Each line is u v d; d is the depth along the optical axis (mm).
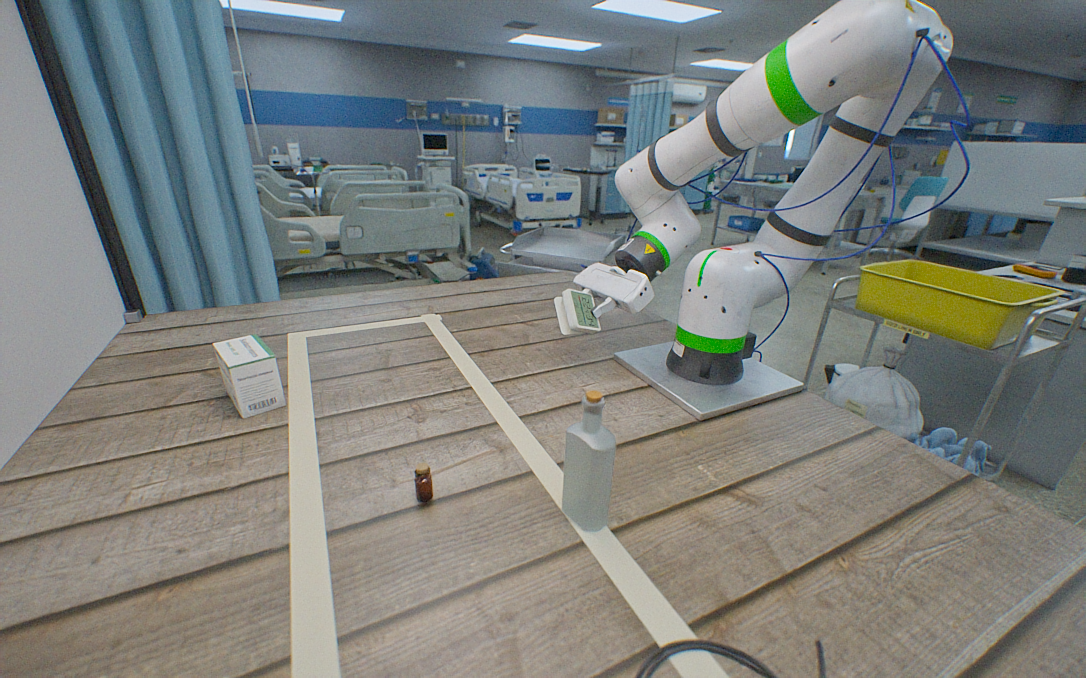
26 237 809
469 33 6209
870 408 1909
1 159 778
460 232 3847
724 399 860
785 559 552
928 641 464
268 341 1079
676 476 683
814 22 647
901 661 446
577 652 445
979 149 5389
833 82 645
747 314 875
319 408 824
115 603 477
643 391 913
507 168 7882
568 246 2502
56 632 448
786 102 691
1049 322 1937
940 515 625
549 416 821
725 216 9327
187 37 1946
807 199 866
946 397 2307
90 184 1055
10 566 514
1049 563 557
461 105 7191
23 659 425
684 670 432
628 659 440
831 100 670
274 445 724
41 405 770
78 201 1019
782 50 680
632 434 778
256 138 2109
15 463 669
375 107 6694
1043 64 7065
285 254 3175
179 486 635
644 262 961
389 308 1306
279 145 6362
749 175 10394
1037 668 443
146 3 1765
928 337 1617
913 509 634
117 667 421
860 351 3327
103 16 1724
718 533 586
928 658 449
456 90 7080
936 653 454
